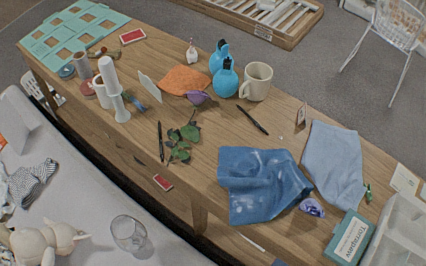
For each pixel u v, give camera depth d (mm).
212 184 712
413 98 1938
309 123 827
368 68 2103
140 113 837
